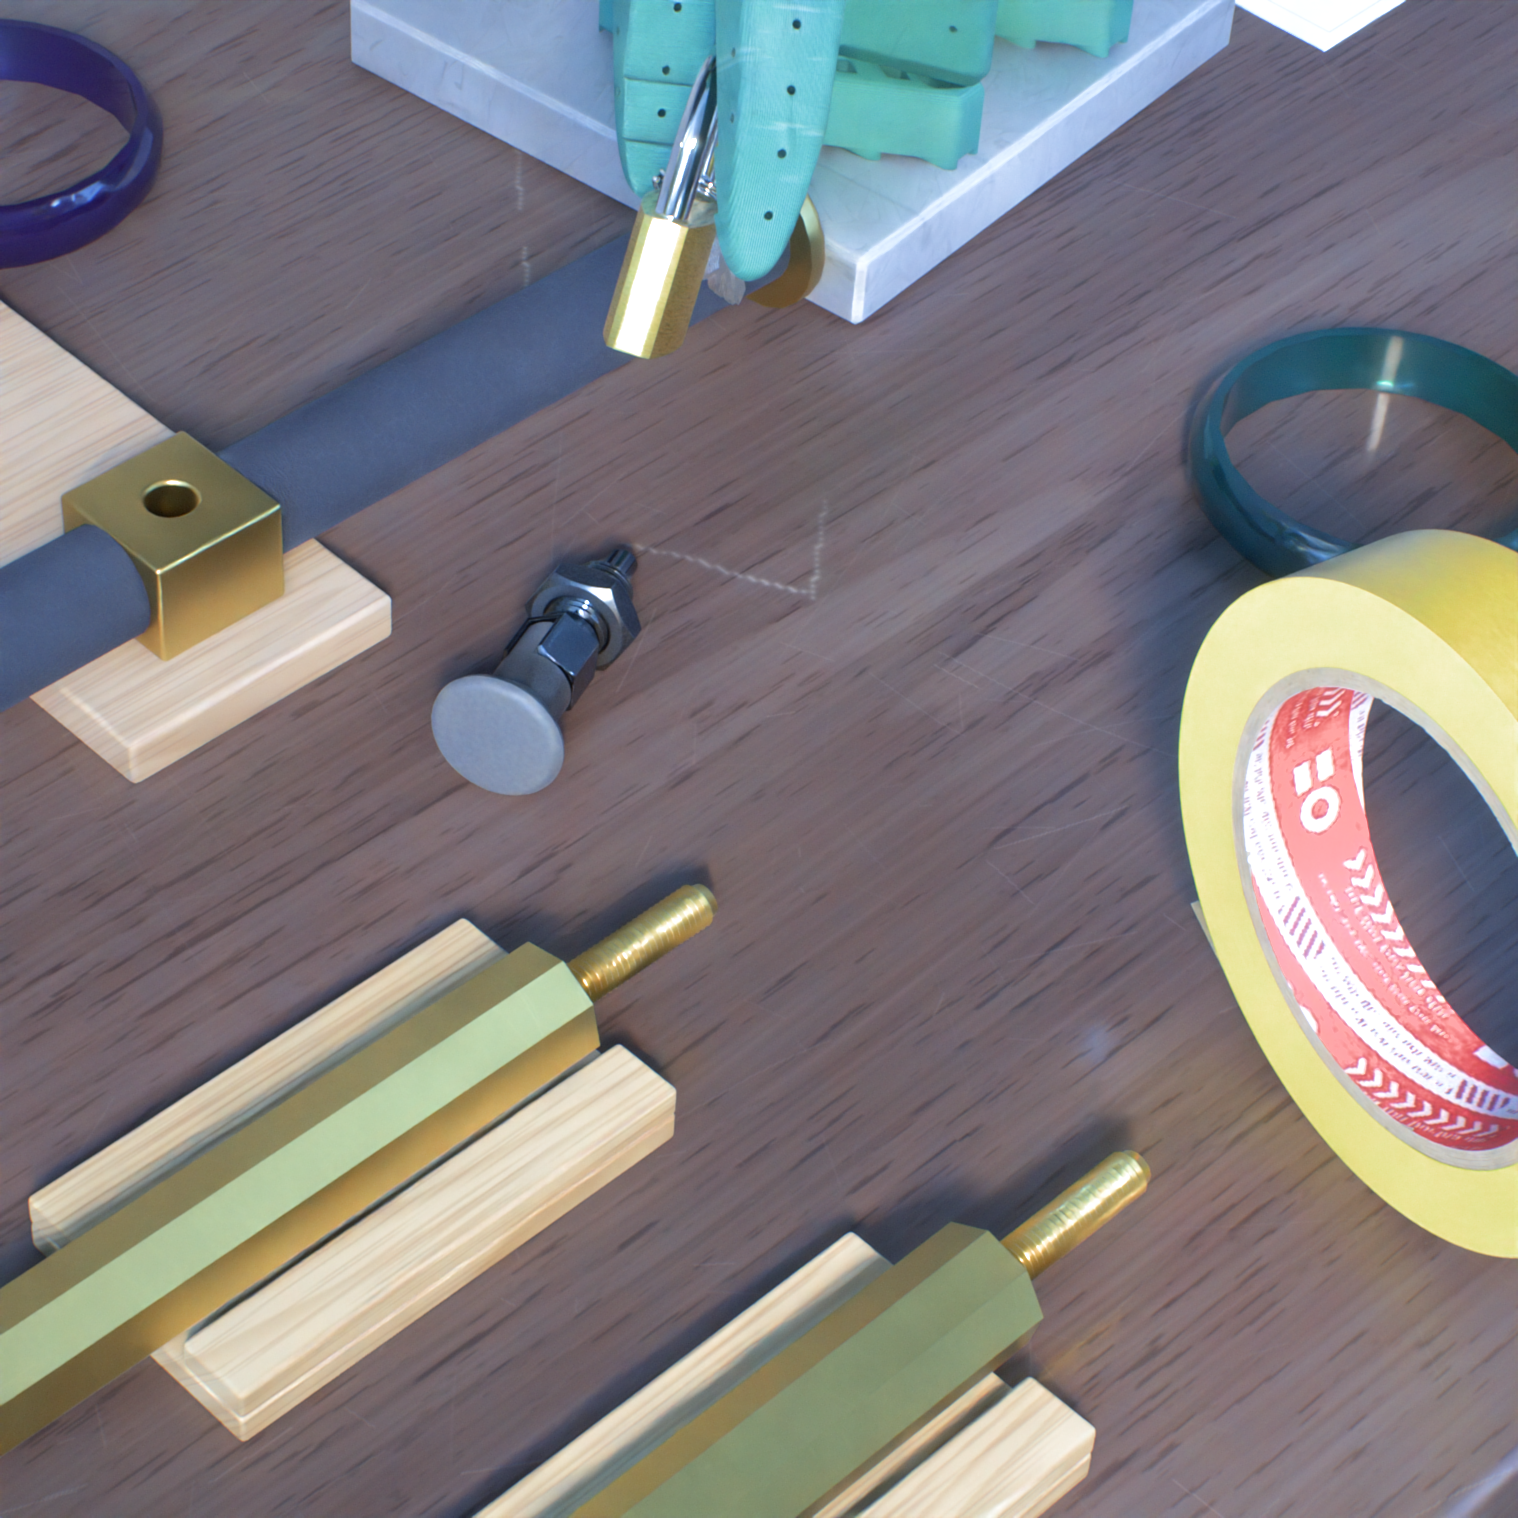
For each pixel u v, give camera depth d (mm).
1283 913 634
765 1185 624
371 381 712
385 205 807
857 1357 567
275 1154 588
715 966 658
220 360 767
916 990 657
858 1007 653
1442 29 878
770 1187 624
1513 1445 596
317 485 698
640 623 719
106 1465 578
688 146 610
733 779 691
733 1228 618
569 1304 605
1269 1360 605
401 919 662
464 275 792
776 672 712
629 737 697
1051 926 669
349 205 807
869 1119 636
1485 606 568
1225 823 632
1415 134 848
